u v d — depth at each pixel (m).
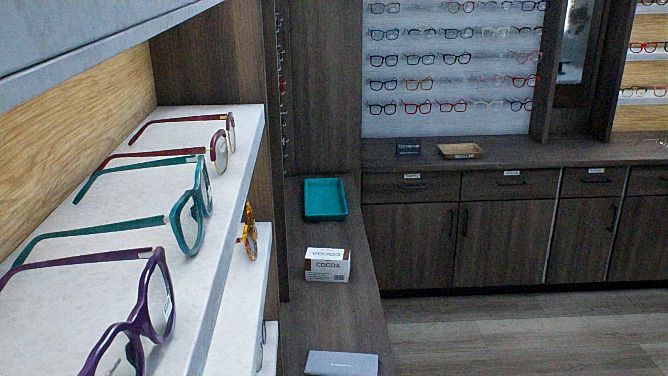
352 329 1.408
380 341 1.362
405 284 2.791
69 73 0.172
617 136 2.882
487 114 2.886
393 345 2.558
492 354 2.492
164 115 0.836
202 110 0.862
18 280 0.407
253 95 0.893
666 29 2.754
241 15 0.843
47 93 0.518
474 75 2.799
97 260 0.358
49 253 0.444
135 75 0.783
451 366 2.422
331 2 2.149
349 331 1.400
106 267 0.423
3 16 0.135
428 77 2.791
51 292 0.392
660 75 2.848
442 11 2.664
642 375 2.357
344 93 2.297
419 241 2.694
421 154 2.653
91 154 0.617
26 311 0.371
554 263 2.785
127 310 0.371
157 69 0.869
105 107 0.664
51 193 0.520
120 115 0.716
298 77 2.260
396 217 2.634
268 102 1.294
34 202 0.487
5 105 0.135
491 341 2.577
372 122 2.871
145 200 0.540
